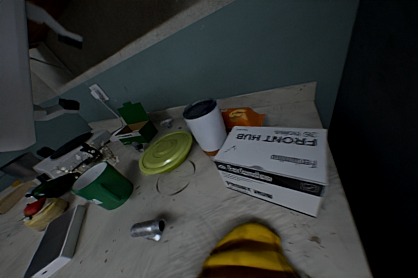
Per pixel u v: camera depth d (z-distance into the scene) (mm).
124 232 267
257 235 178
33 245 325
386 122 187
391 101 178
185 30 377
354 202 277
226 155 209
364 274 137
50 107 188
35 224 337
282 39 321
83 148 540
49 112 181
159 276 194
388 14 180
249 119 328
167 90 543
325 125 424
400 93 164
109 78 610
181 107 559
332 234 166
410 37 150
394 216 176
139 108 521
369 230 229
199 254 197
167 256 209
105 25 448
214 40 370
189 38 388
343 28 278
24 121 158
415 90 145
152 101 616
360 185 254
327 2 262
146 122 551
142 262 215
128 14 400
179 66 456
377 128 205
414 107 147
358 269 140
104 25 449
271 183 177
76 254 267
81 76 668
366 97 231
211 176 297
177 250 211
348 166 300
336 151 367
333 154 389
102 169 338
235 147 216
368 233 232
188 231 227
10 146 158
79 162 574
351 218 171
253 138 217
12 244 354
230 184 243
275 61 355
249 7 303
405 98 157
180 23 371
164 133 542
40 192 407
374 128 212
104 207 309
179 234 228
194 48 401
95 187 276
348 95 294
